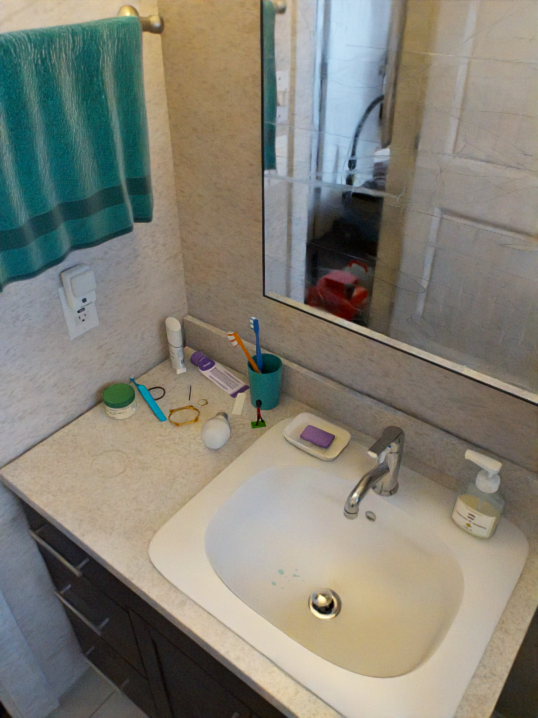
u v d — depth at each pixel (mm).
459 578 928
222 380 1324
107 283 1174
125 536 996
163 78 1093
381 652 962
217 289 1304
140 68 947
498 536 984
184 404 1269
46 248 934
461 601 890
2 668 1334
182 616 881
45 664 1483
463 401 1035
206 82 1039
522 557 951
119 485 1086
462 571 930
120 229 1035
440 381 1045
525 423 978
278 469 1111
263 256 1001
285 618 1016
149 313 1307
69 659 1561
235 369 1362
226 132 1068
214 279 1293
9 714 1549
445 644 835
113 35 888
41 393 1142
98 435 1191
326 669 807
